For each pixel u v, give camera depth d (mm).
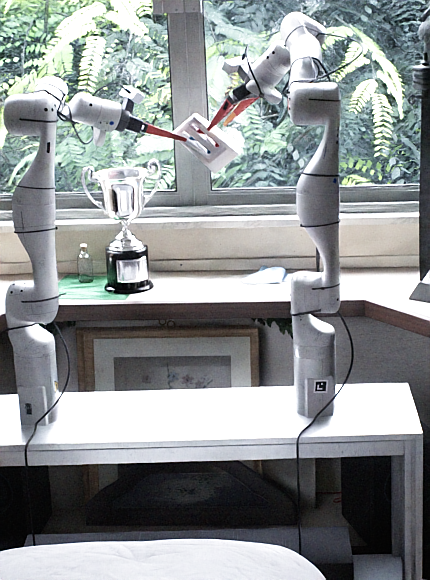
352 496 3610
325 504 3796
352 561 3152
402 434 2982
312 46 3087
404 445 2991
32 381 3080
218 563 2471
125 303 3440
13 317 3057
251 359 3665
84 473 3766
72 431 3069
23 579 2408
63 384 3770
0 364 3774
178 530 3683
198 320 3707
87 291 3547
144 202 3514
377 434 2984
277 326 3693
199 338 3678
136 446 3005
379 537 3488
